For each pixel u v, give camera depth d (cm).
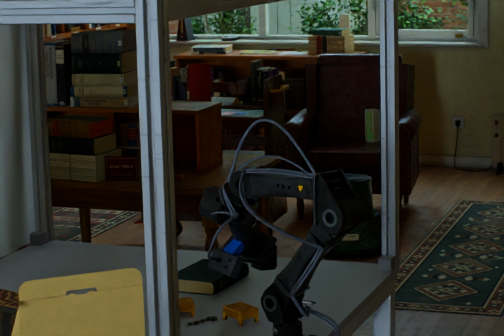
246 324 298.7
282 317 273.5
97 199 560.7
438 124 977.2
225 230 790.0
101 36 573.8
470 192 882.3
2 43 361.9
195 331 294.4
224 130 995.5
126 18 200.9
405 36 986.3
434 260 703.9
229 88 754.1
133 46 584.3
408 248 733.9
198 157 563.6
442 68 968.1
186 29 1032.3
